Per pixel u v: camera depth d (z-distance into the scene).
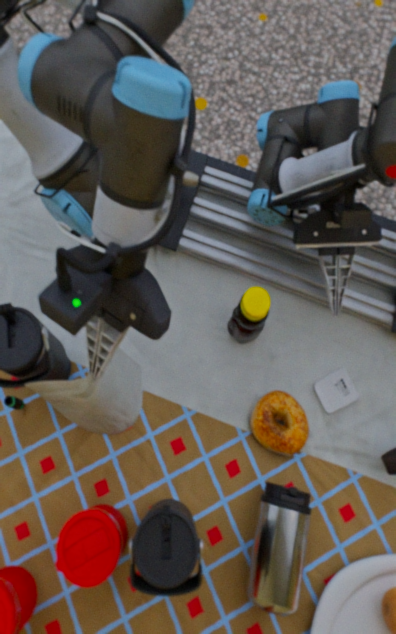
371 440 0.750
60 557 0.586
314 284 0.791
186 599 0.686
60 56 0.387
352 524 0.716
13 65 0.521
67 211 0.598
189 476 0.731
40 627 0.673
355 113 0.674
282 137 0.715
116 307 0.463
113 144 0.372
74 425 0.749
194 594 0.687
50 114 0.408
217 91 1.934
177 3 0.426
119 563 0.697
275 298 0.811
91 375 0.540
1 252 0.826
